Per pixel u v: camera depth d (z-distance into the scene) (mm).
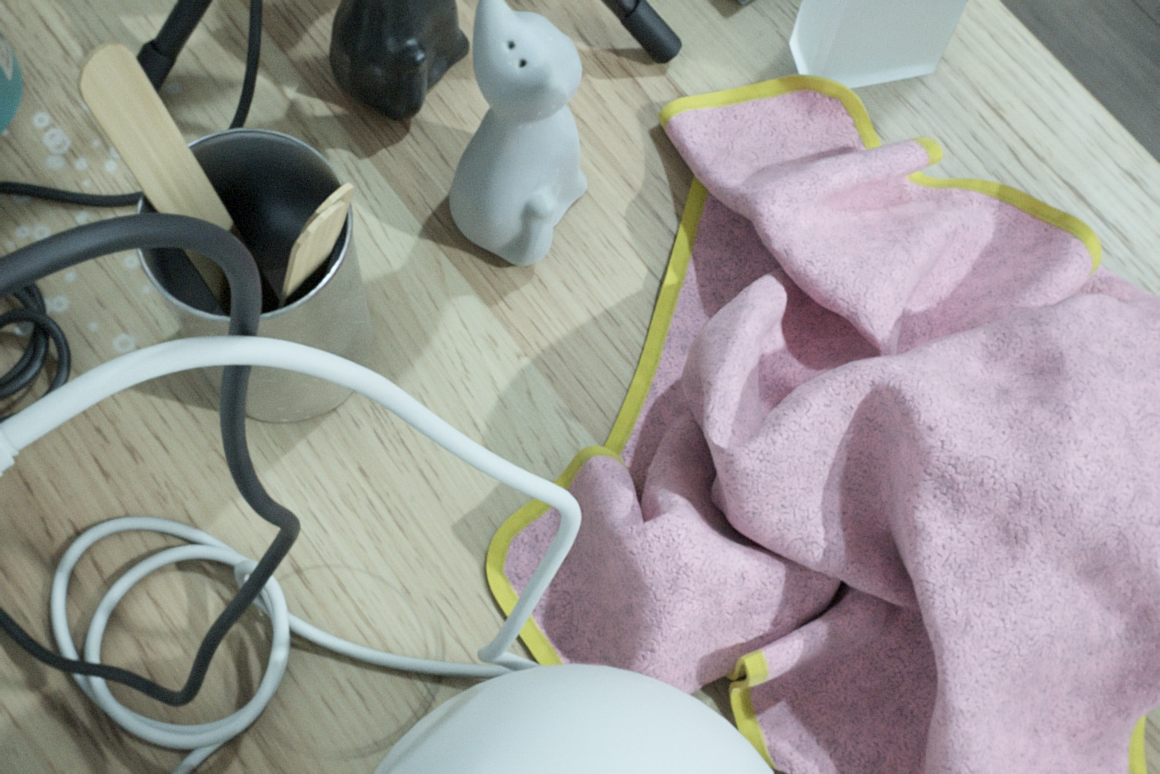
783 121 577
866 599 490
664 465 502
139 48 578
